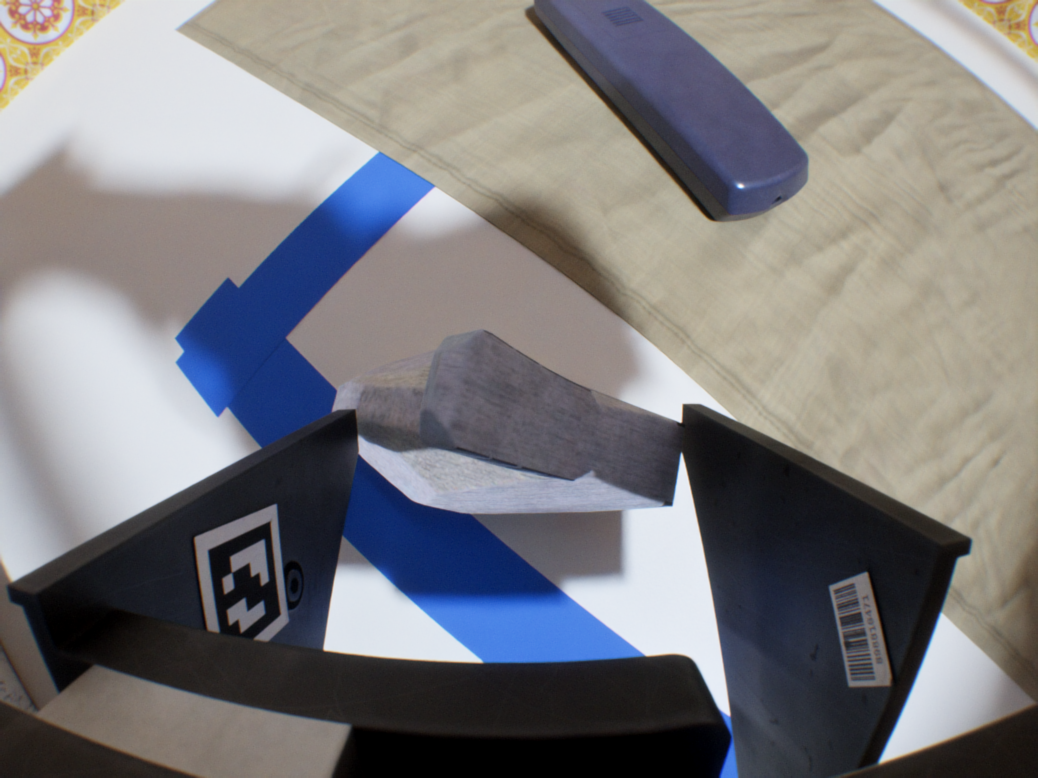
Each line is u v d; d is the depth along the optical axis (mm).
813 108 174
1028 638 111
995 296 149
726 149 138
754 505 65
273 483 64
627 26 156
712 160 138
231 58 192
